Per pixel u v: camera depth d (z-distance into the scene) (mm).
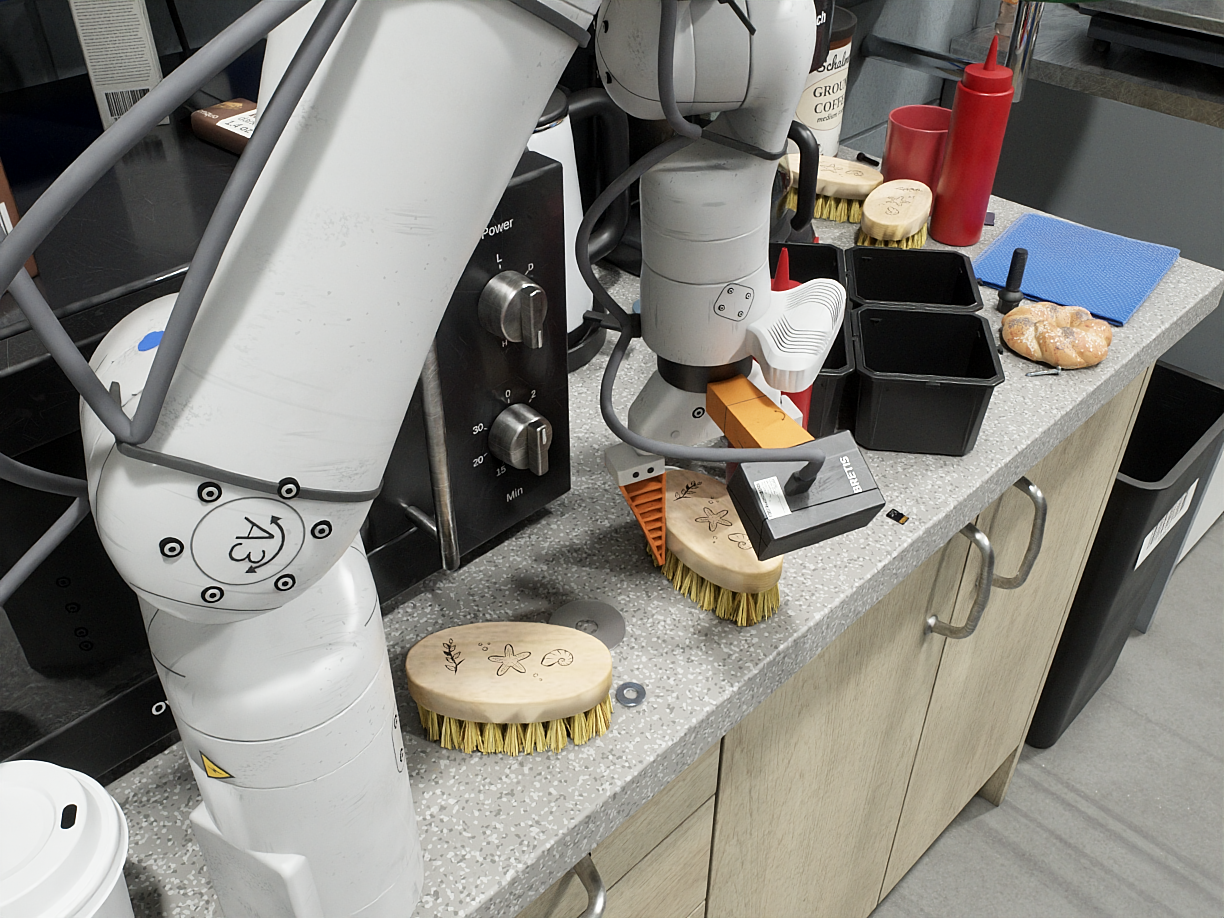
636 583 762
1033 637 1371
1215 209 1583
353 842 498
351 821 491
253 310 331
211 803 483
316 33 291
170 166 656
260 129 297
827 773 1020
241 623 442
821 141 1308
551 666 640
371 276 337
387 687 487
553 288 709
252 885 509
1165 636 1969
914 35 1678
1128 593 1626
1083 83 1641
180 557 361
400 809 525
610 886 780
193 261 310
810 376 598
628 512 823
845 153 1377
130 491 349
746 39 512
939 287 1014
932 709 1182
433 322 364
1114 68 1641
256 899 516
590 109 946
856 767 1076
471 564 777
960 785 1435
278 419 348
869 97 1663
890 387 842
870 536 802
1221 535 2187
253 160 299
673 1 468
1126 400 1206
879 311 914
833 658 902
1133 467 1738
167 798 622
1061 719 1725
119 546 359
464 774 636
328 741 456
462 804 620
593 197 1112
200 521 355
